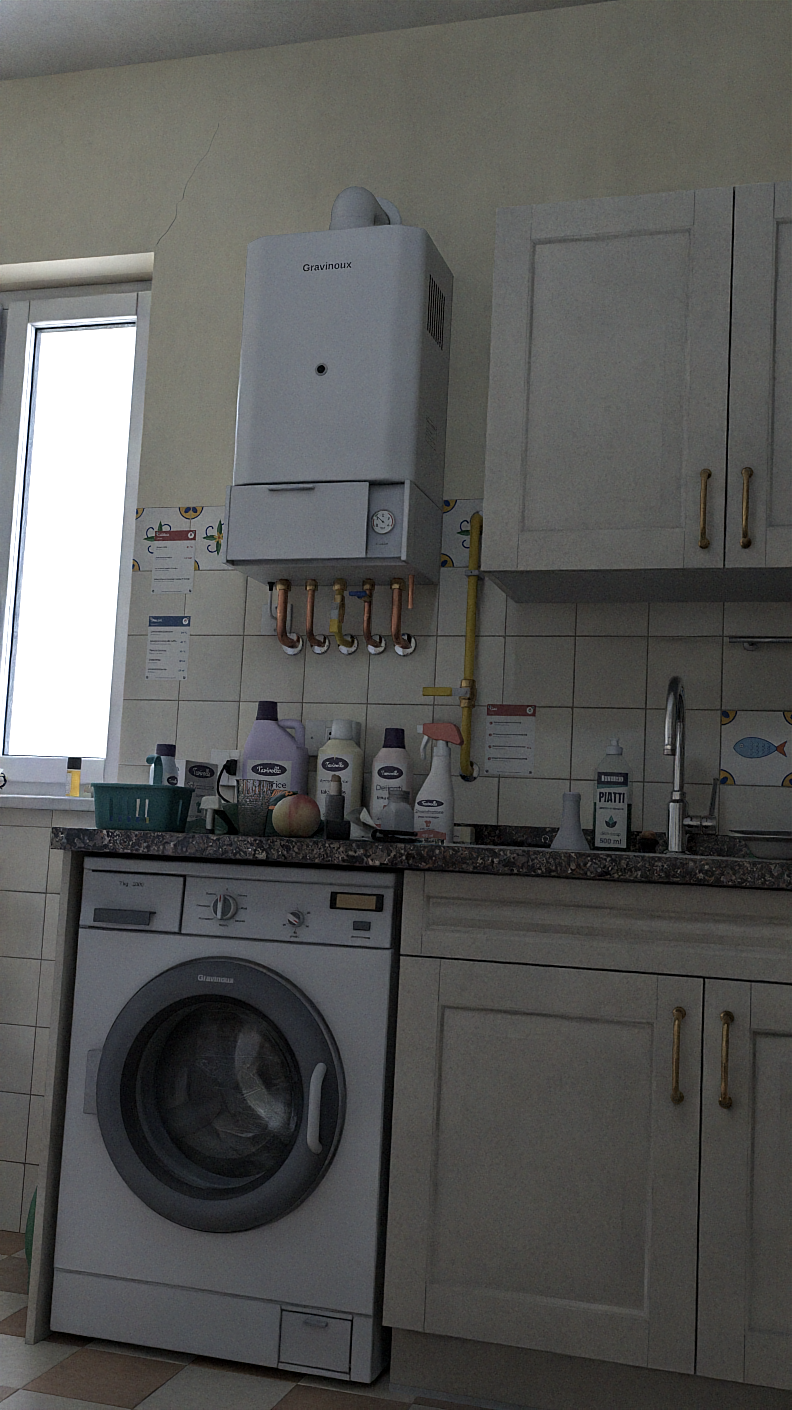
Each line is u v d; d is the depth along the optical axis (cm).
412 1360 228.1
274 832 249.5
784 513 245.4
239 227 321.2
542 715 286.9
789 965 212.1
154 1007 240.0
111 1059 240.8
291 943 238.6
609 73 299.3
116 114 334.5
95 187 333.9
